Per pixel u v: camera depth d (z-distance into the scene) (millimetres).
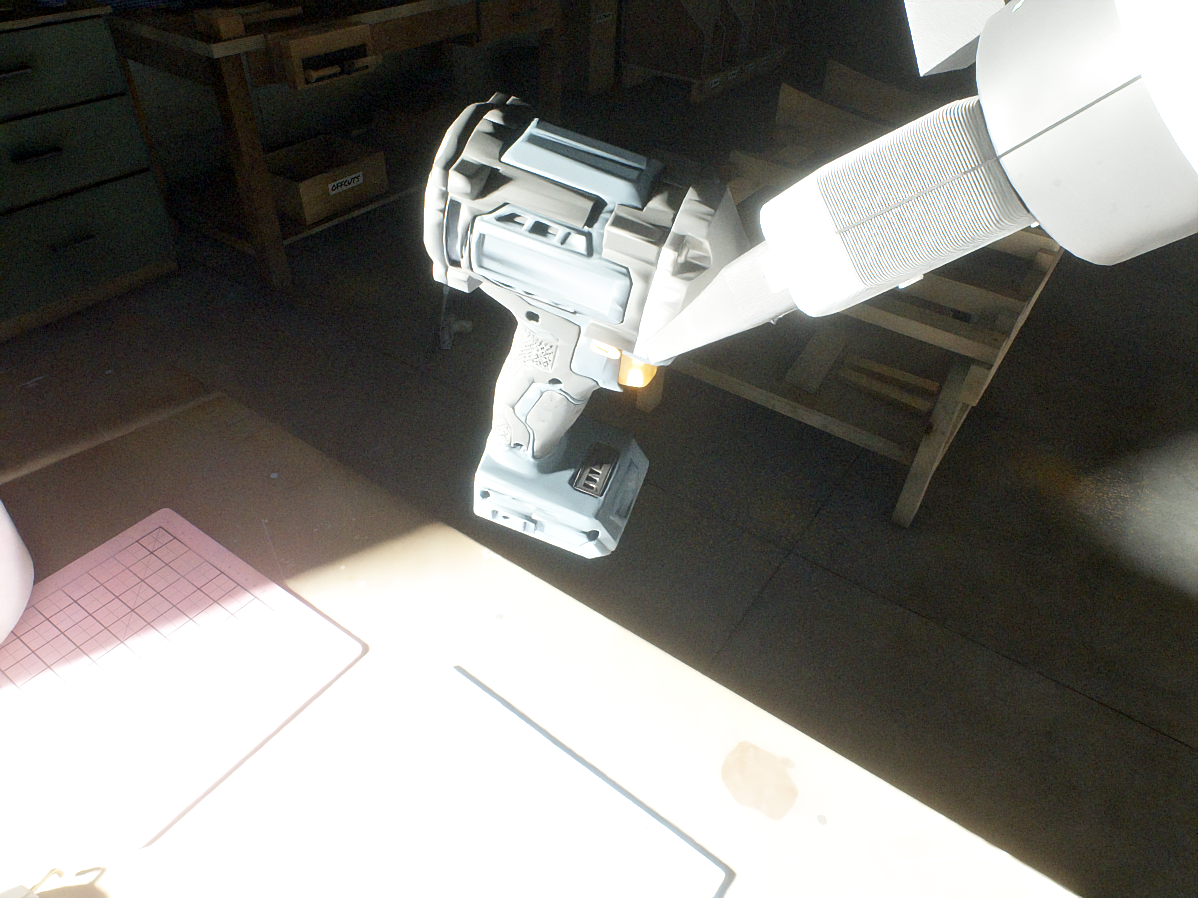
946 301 1755
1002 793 1482
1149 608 1840
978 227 165
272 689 680
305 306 2699
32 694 667
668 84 4849
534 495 380
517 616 755
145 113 2896
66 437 923
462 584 781
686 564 1883
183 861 575
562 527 383
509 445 377
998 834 1423
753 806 624
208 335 2539
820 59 5449
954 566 1914
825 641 1730
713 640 1719
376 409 2285
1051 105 155
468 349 2541
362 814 602
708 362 2218
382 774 626
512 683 699
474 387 2386
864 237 167
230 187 3022
